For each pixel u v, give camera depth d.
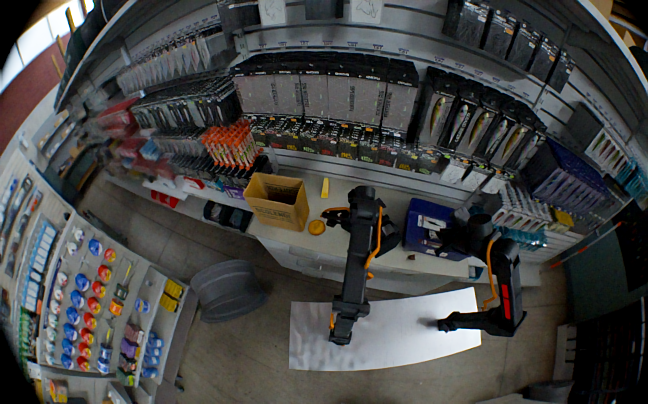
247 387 1.096
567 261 1.427
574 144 0.464
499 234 0.364
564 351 0.759
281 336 1.391
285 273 1.710
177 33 0.533
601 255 0.825
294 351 0.665
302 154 1.103
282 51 0.624
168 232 1.904
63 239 0.370
